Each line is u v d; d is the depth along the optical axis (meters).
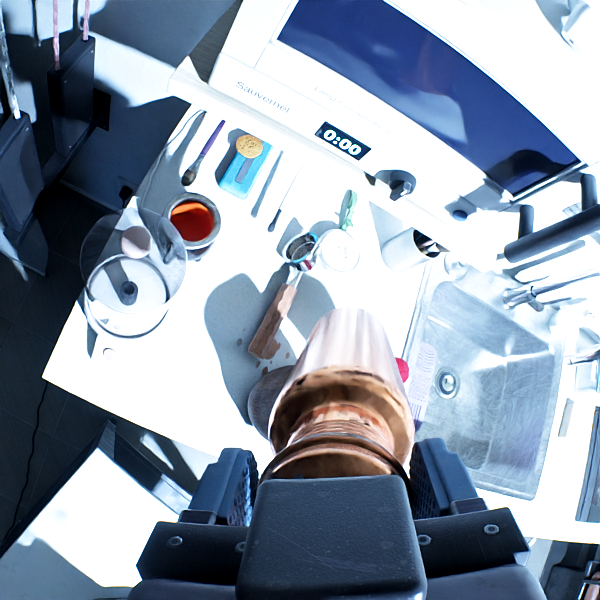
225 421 0.706
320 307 0.819
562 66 0.295
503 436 1.089
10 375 1.317
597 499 0.960
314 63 0.366
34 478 1.261
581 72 0.313
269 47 0.359
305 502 0.082
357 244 0.847
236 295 0.764
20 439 1.277
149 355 0.685
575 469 1.010
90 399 0.631
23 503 1.217
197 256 0.679
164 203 0.752
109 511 0.606
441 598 0.072
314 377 0.212
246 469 0.149
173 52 0.760
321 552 0.067
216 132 0.756
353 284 0.857
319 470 0.141
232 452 0.153
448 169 0.424
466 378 1.128
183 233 0.728
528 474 0.945
